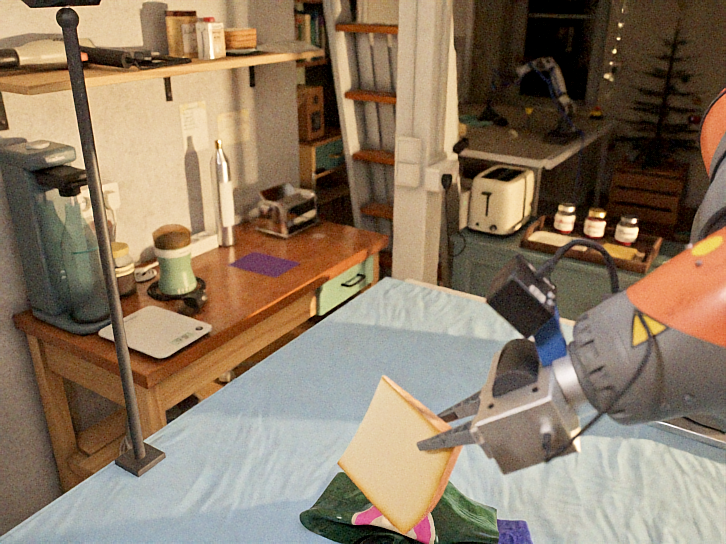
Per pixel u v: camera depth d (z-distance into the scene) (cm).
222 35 173.7
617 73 530.6
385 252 302.6
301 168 368.9
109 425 189.7
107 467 109.2
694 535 96.7
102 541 94.7
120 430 187.6
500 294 50.5
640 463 111.4
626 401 48.5
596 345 49.5
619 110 539.4
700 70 498.0
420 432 59.8
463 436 55.0
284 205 214.1
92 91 167.8
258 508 101.0
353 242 210.8
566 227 225.3
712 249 46.8
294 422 121.0
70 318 156.7
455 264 229.7
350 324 156.1
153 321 156.6
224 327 158.0
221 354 164.1
